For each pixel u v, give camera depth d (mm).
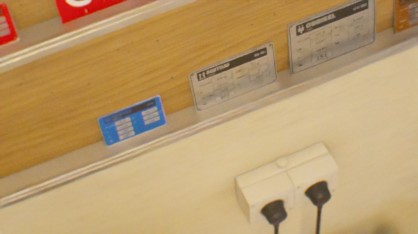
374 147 1521
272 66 1174
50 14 945
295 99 1302
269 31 1131
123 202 1308
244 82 1170
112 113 1114
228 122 1271
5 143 1067
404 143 1560
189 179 1339
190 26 1058
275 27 1130
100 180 1241
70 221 1286
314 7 1135
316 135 1405
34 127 1069
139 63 1067
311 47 1180
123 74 1069
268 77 1183
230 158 1345
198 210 1420
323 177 1395
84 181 1226
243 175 1389
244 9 1078
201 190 1378
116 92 1088
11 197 1091
